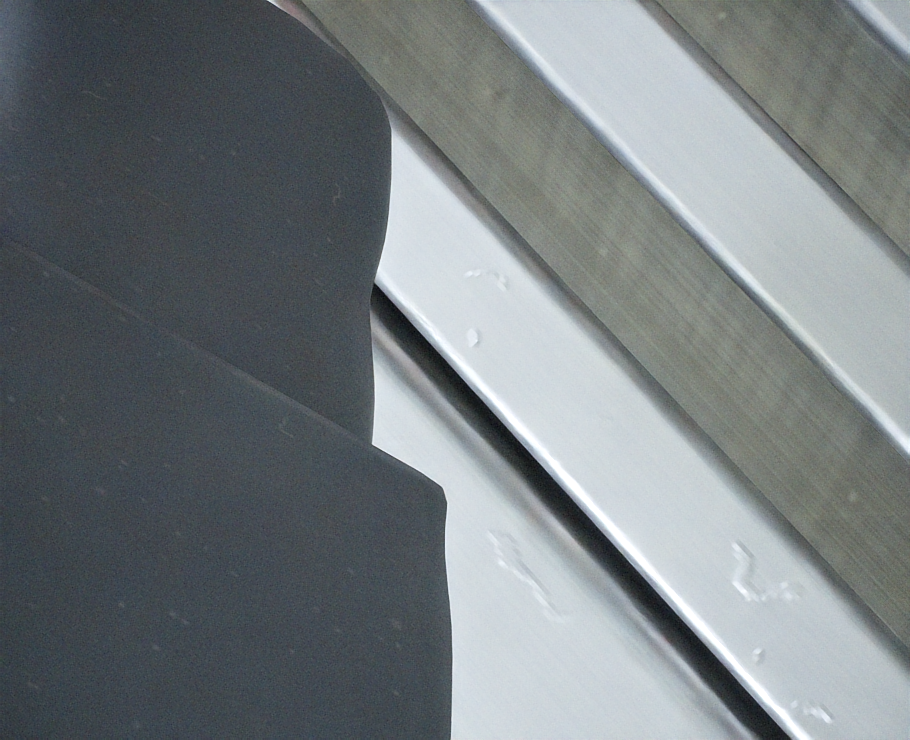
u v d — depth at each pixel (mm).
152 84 129
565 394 255
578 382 255
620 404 254
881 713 244
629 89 256
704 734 248
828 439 304
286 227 128
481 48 319
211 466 101
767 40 310
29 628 88
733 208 252
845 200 250
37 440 95
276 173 131
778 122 309
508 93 318
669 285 311
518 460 262
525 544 254
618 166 313
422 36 322
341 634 99
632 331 311
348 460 108
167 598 93
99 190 119
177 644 92
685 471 251
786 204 251
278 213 129
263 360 118
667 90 255
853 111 306
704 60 255
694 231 254
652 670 250
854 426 303
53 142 120
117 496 96
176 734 89
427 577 106
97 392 100
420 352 266
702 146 254
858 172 306
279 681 94
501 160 317
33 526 91
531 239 316
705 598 250
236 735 91
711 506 250
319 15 325
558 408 255
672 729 248
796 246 250
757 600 248
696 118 254
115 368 102
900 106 305
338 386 120
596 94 257
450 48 320
